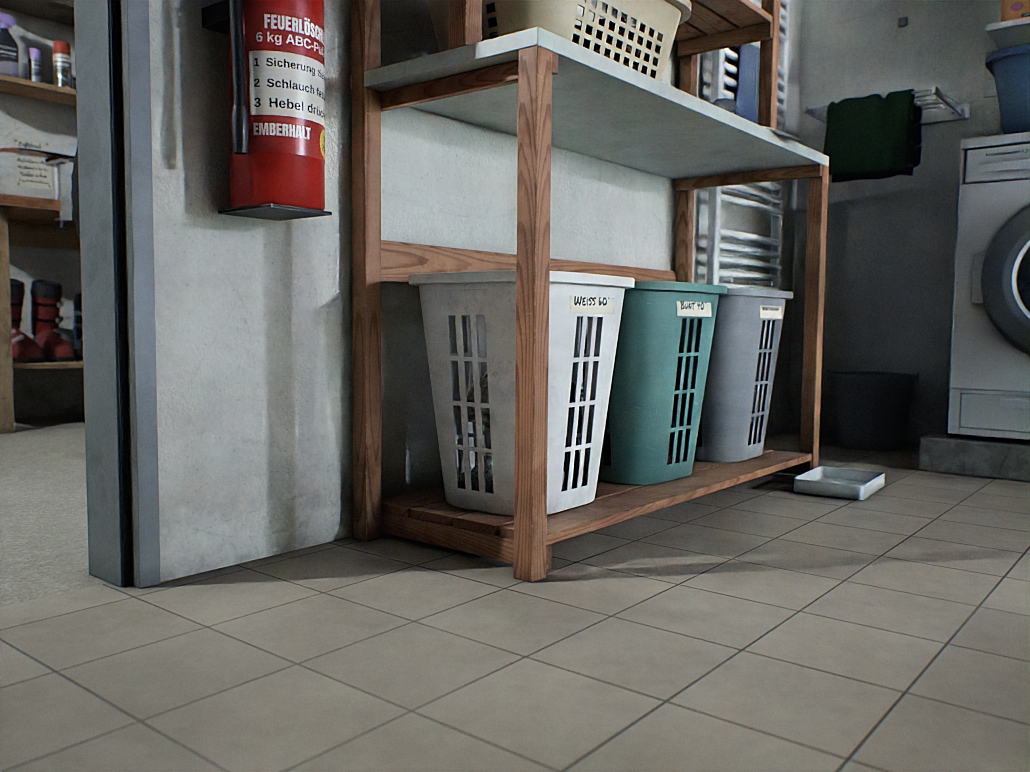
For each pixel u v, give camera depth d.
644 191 2.486
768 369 2.288
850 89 3.221
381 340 1.732
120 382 1.339
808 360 2.372
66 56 3.570
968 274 2.442
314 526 1.626
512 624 1.211
